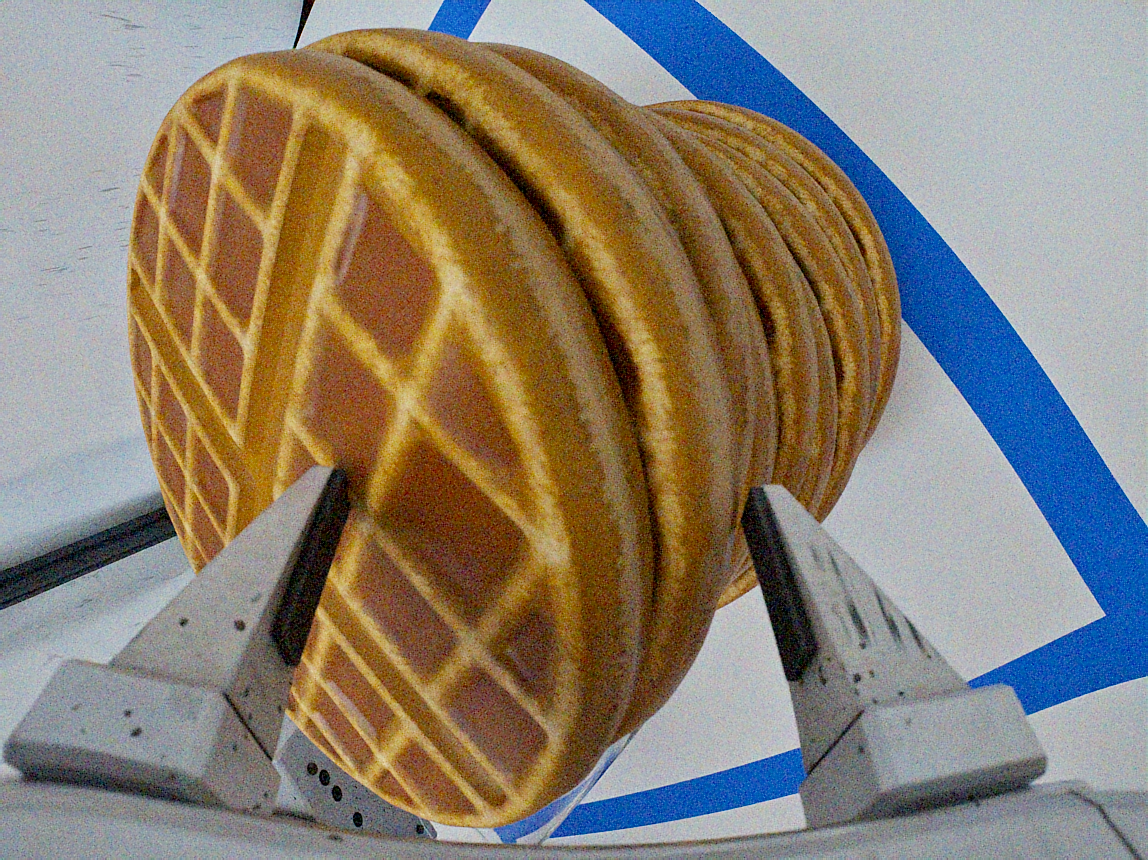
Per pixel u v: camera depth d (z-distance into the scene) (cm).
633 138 11.3
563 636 7.5
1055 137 17.8
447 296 7.1
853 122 22.4
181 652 6.0
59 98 32.6
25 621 68.0
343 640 11.7
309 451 10.4
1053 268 19.2
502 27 30.8
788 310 14.1
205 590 6.9
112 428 63.7
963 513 23.9
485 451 7.6
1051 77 17.2
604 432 7.4
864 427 17.9
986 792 5.2
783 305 14.0
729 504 8.9
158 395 15.4
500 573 8.2
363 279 8.3
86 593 75.6
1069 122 17.3
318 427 10.0
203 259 11.1
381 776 13.2
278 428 11.7
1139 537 19.2
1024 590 22.8
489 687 9.1
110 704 5.0
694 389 8.3
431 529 8.9
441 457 8.2
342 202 7.9
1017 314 20.6
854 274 17.7
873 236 18.8
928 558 25.4
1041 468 21.3
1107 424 19.2
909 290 23.1
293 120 8.1
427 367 7.6
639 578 8.0
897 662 6.6
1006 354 21.3
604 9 27.0
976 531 23.7
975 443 23.0
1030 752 5.1
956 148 20.2
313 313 8.9
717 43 24.5
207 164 10.5
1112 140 16.7
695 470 8.3
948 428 23.5
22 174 34.8
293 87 7.9
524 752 9.1
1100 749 21.8
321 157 8.4
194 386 14.0
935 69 19.7
